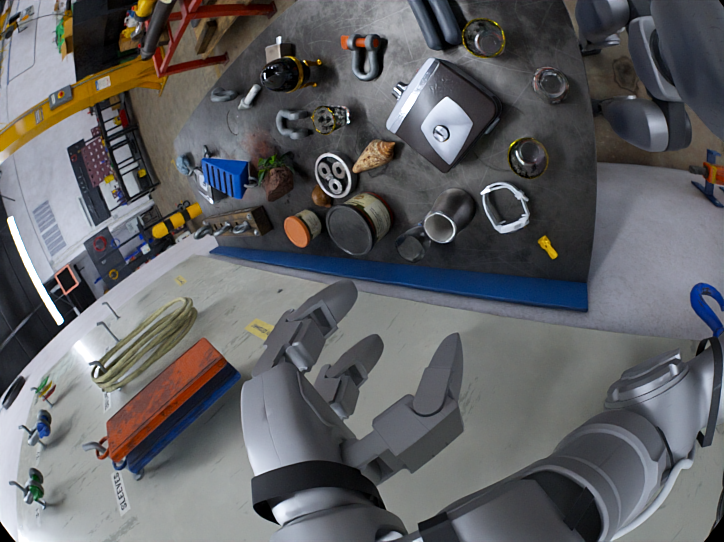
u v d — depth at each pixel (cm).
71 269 431.3
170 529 12.7
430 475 16.3
